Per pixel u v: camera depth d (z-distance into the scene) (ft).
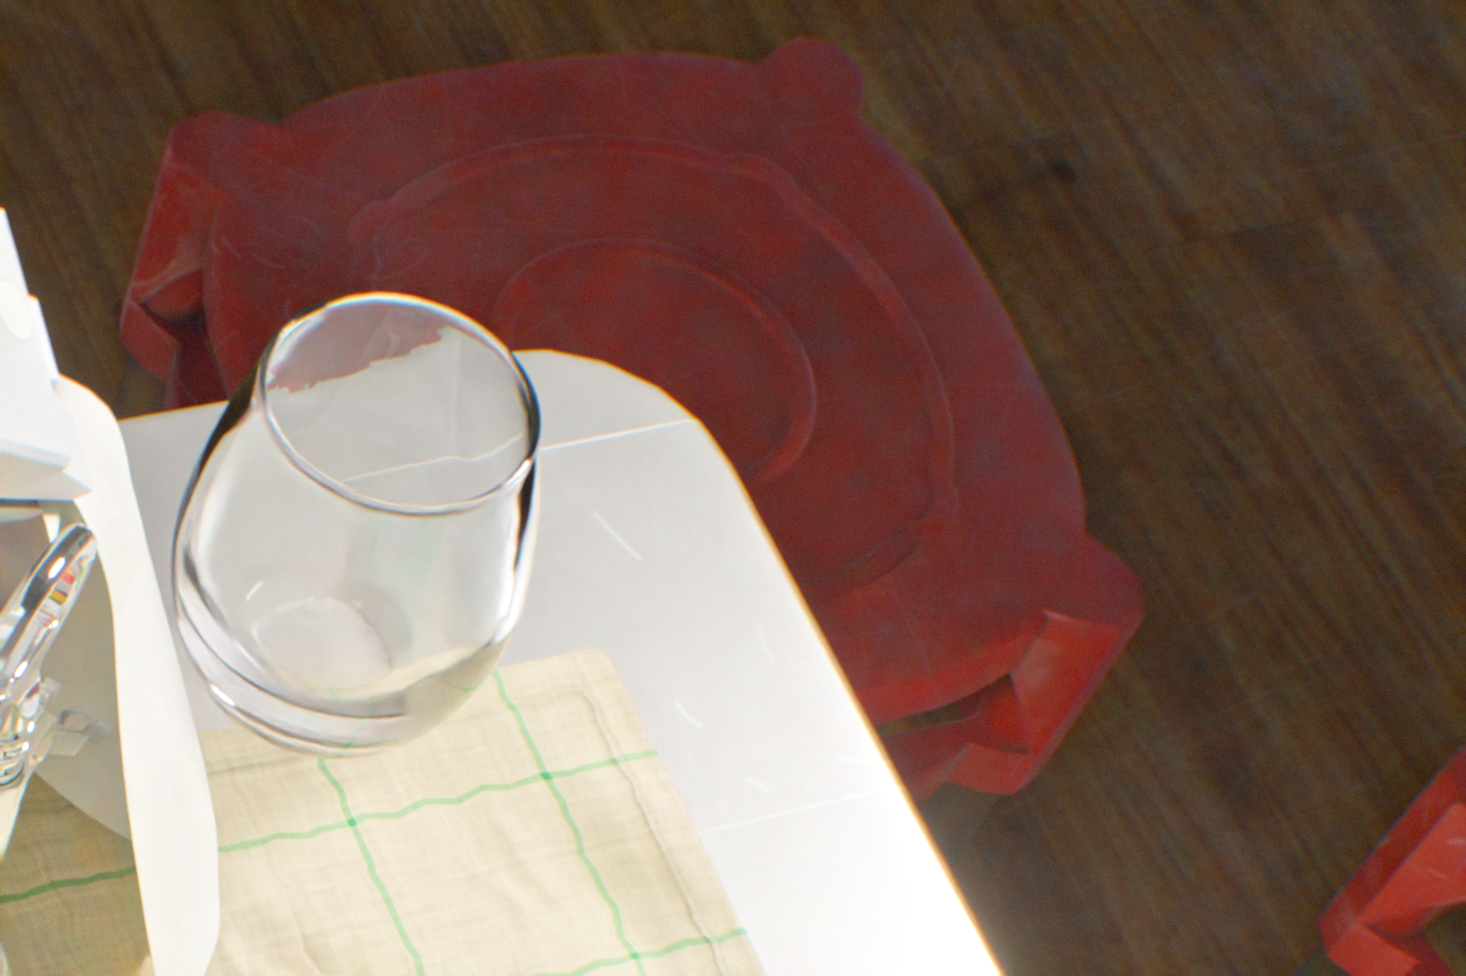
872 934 3.097
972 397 4.690
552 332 4.603
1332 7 7.565
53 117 6.712
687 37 7.148
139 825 2.662
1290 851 6.422
